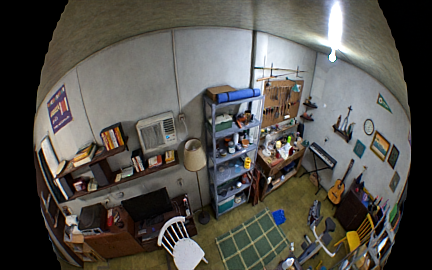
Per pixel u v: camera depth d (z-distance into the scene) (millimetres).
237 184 2289
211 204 2627
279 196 2713
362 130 1580
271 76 1812
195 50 1306
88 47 491
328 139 2456
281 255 1799
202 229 2226
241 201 2564
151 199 1530
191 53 1302
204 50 1350
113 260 1458
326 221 1408
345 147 2036
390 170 879
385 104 933
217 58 1460
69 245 732
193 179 2120
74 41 241
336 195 2180
